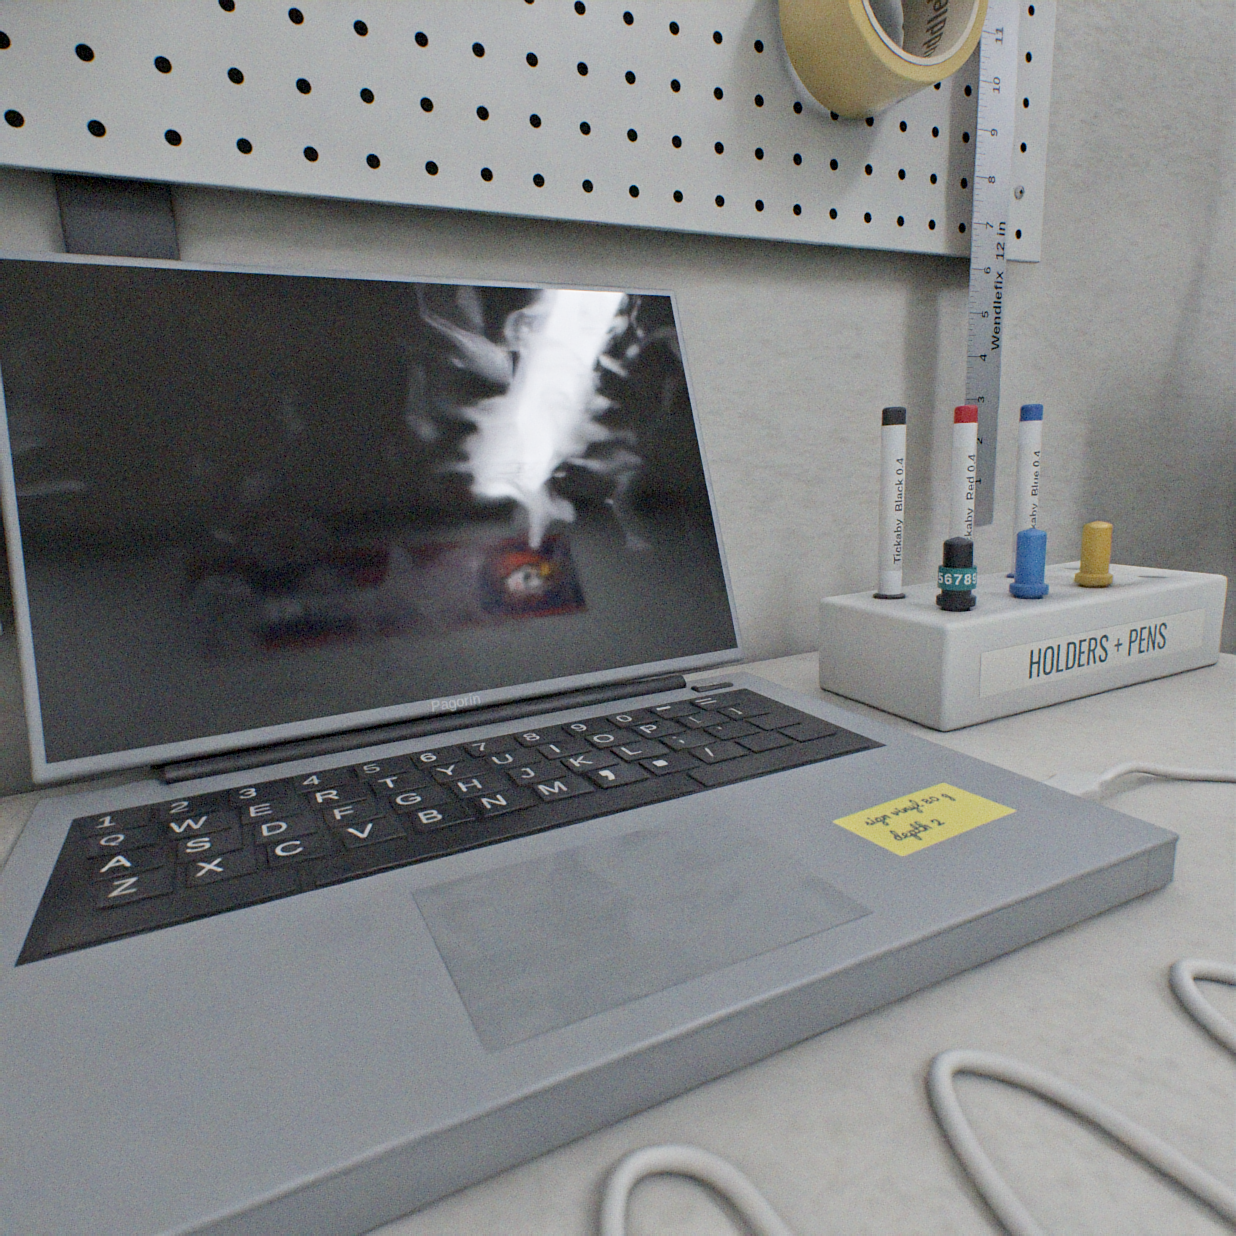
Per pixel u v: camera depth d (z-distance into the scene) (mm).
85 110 304
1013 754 333
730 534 487
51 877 229
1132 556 664
